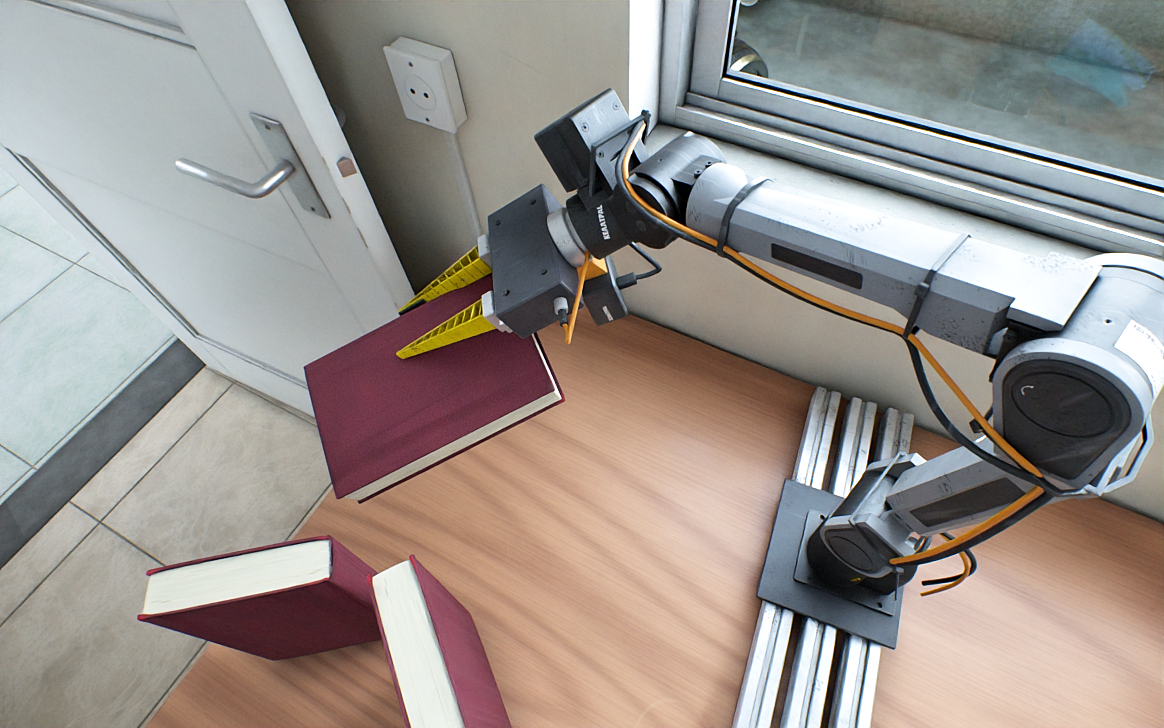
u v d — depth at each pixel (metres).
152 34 0.635
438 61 0.672
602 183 0.484
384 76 0.773
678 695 0.630
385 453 0.567
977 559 0.692
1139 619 0.653
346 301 0.957
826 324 0.736
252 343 1.419
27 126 0.968
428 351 0.593
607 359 0.854
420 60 0.675
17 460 1.652
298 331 1.202
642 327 0.881
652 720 0.619
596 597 0.684
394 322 0.614
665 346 0.862
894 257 0.344
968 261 0.330
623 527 0.726
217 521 1.540
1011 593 0.672
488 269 0.598
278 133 0.658
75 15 0.663
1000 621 0.657
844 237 0.363
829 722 0.606
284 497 1.568
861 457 0.727
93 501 1.580
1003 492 0.389
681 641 0.657
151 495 1.584
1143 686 0.620
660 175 0.433
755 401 0.810
